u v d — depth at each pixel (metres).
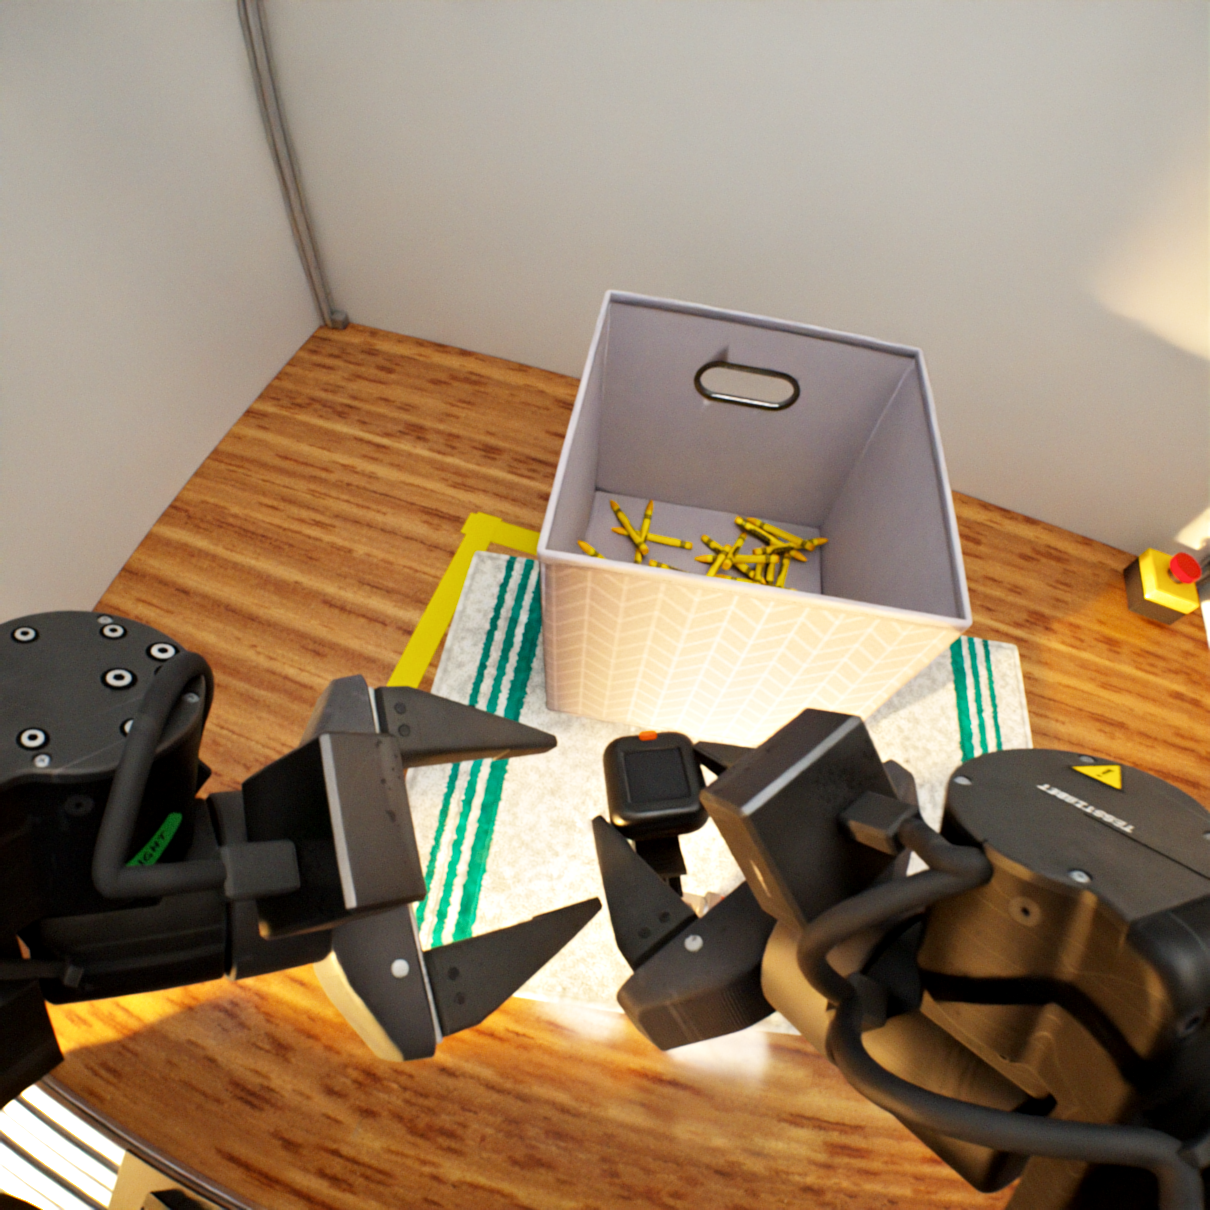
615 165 0.604
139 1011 0.451
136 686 0.133
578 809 0.578
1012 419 0.710
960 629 0.400
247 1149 0.414
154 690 0.124
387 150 0.644
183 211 0.569
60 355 0.493
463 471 0.761
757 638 0.444
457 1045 0.477
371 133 0.629
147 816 0.127
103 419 0.569
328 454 0.756
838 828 0.156
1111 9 0.363
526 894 0.538
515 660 0.644
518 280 0.752
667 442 0.672
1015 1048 0.115
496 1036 0.484
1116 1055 0.092
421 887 0.146
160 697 0.124
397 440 0.776
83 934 0.134
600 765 0.600
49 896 0.117
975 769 0.144
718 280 0.682
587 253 0.697
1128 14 0.361
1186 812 0.119
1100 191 0.483
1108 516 0.774
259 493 0.719
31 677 0.119
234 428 0.765
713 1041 0.497
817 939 0.127
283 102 0.612
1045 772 0.140
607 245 0.683
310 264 0.782
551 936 0.238
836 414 0.609
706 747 0.299
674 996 0.188
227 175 0.605
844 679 0.481
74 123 0.402
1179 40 0.359
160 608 0.635
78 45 0.365
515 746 0.271
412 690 0.247
